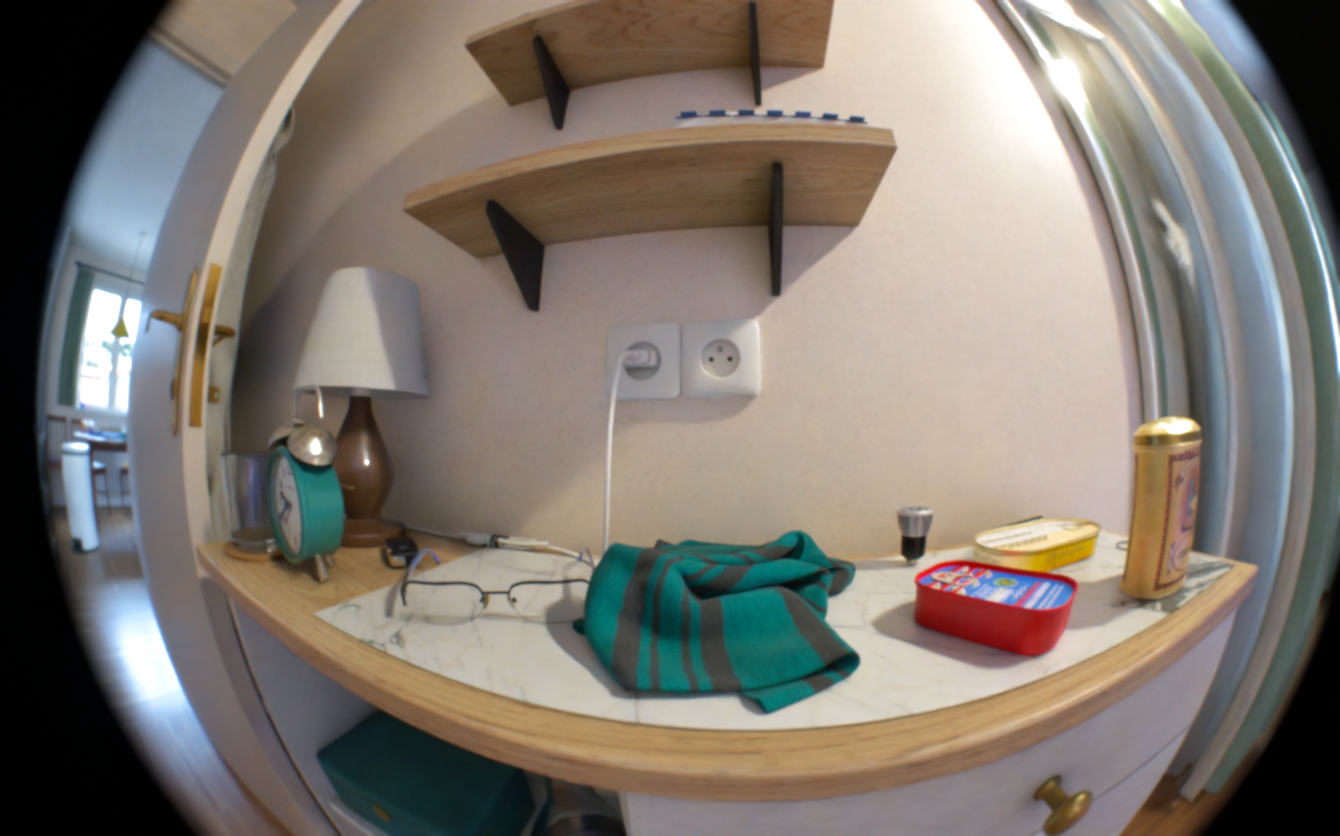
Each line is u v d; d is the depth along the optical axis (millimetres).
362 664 138
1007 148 400
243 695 186
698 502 415
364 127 547
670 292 435
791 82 441
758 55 381
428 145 506
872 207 417
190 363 213
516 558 367
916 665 165
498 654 184
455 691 142
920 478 390
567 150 300
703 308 429
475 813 226
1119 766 82
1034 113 396
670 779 111
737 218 411
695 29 379
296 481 207
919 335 401
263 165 386
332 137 568
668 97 458
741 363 411
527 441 441
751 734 132
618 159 302
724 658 188
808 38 383
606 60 425
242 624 194
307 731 218
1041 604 150
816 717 138
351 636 160
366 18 660
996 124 404
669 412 425
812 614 212
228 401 420
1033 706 103
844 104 430
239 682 190
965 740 101
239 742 173
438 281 474
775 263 381
